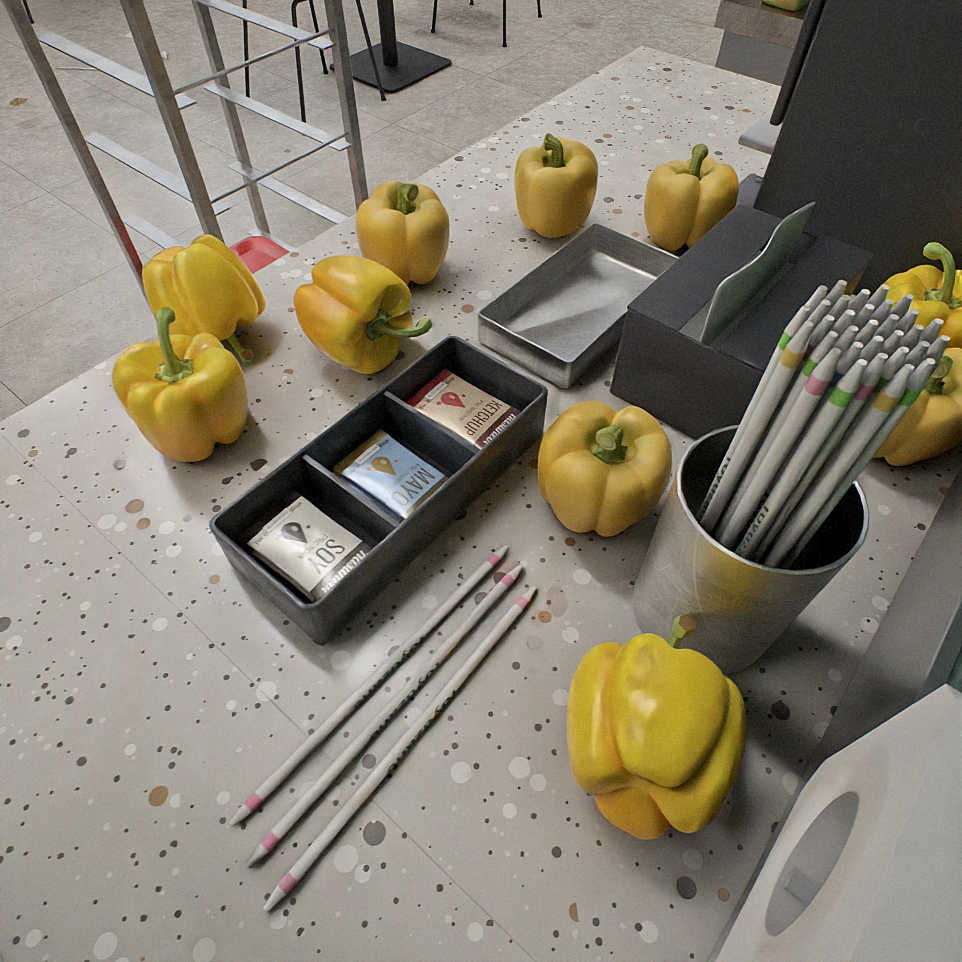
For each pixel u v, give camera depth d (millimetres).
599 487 414
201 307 527
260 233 1874
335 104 2867
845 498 345
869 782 151
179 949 328
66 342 1946
